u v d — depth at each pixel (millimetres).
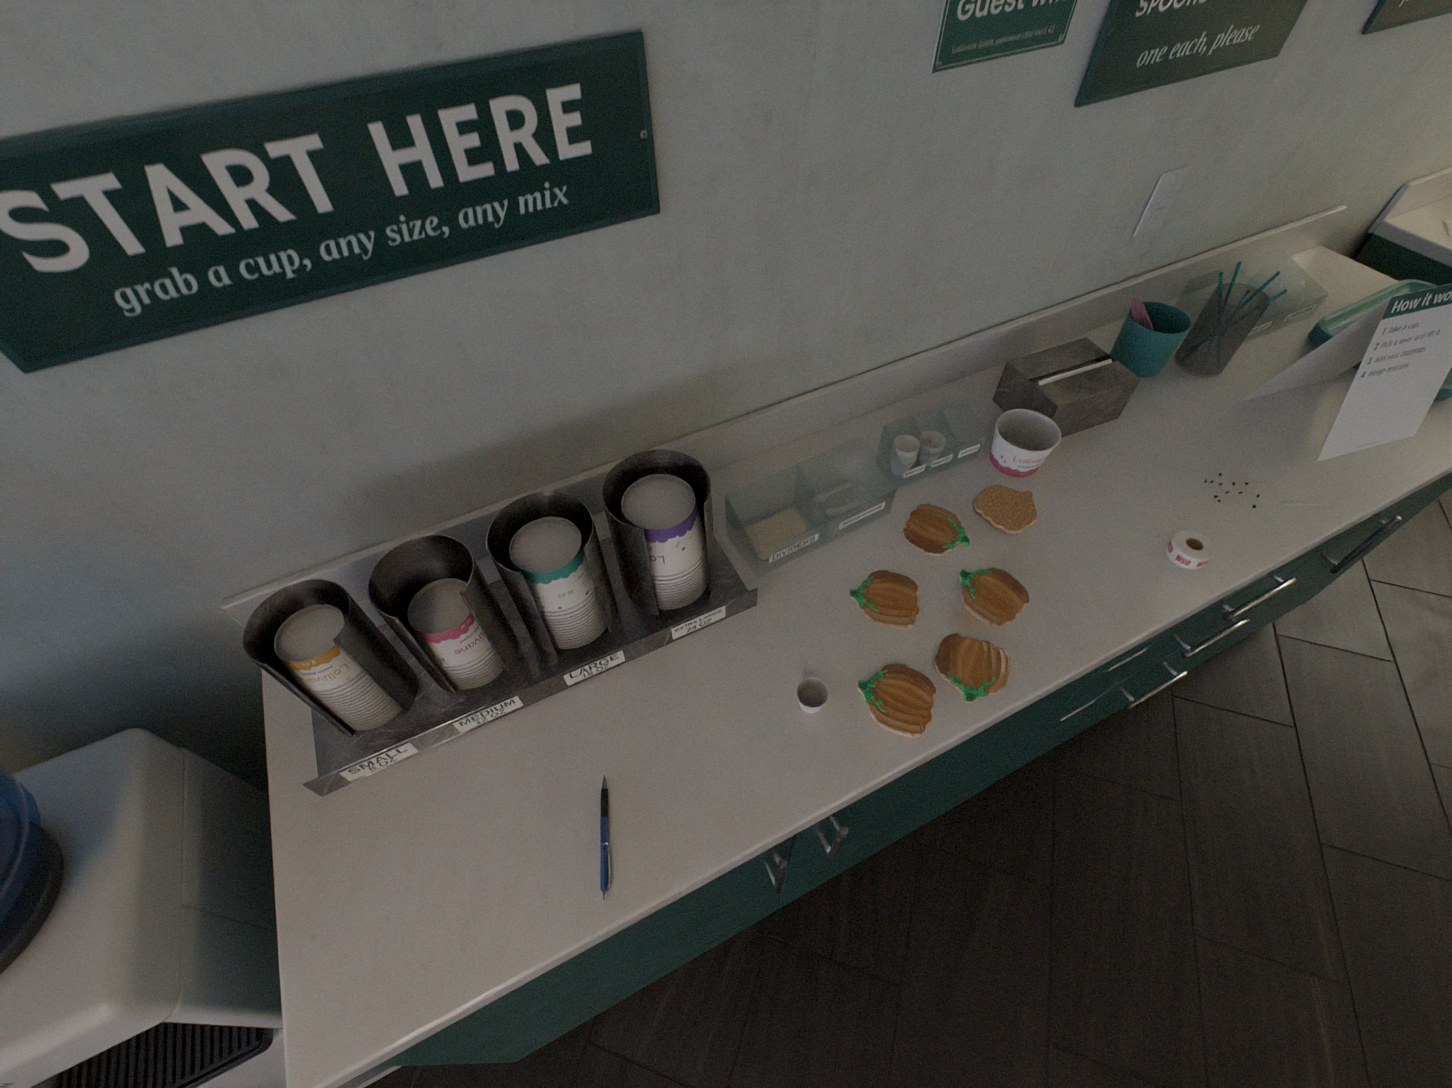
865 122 843
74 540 765
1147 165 1140
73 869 705
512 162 681
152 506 778
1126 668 1246
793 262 947
